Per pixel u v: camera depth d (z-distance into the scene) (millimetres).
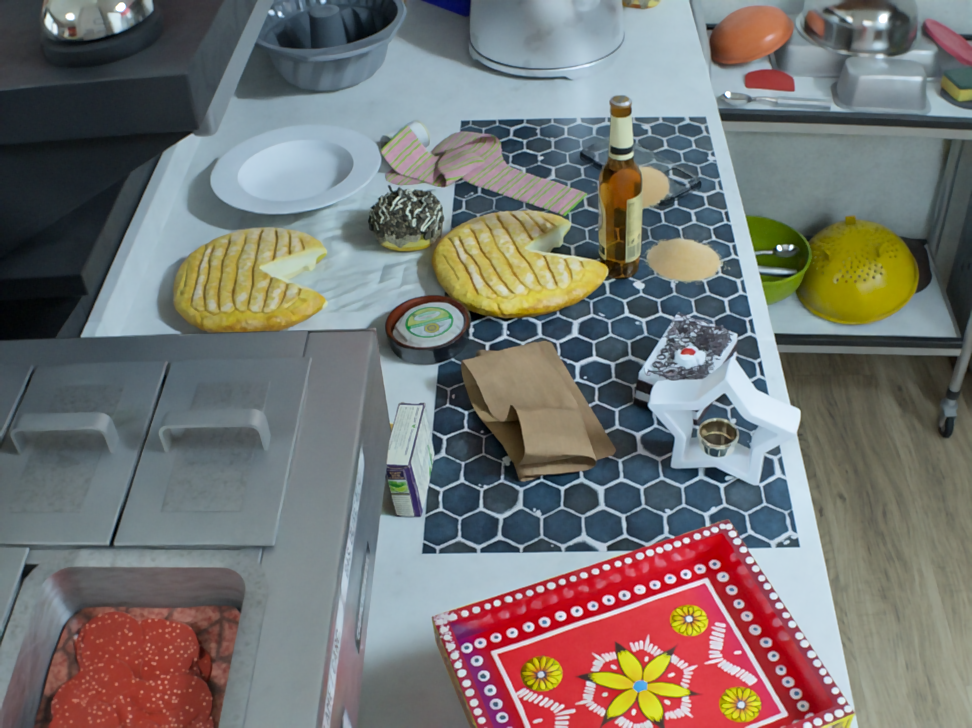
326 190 1501
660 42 1791
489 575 1047
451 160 1526
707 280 1343
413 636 1002
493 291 1296
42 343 848
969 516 2229
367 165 1486
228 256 1357
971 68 1936
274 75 1760
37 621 668
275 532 699
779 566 1041
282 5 1747
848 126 1894
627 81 1699
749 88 1966
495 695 842
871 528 2219
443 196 1490
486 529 1085
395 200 1381
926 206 2444
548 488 1119
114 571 690
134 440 760
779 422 1051
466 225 1386
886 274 2209
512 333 1286
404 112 1654
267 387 791
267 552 695
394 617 1017
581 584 888
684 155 1542
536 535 1078
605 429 1174
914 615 2066
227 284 1318
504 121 1622
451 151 1543
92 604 712
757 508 1091
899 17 1904
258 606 663
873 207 2451
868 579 2131
